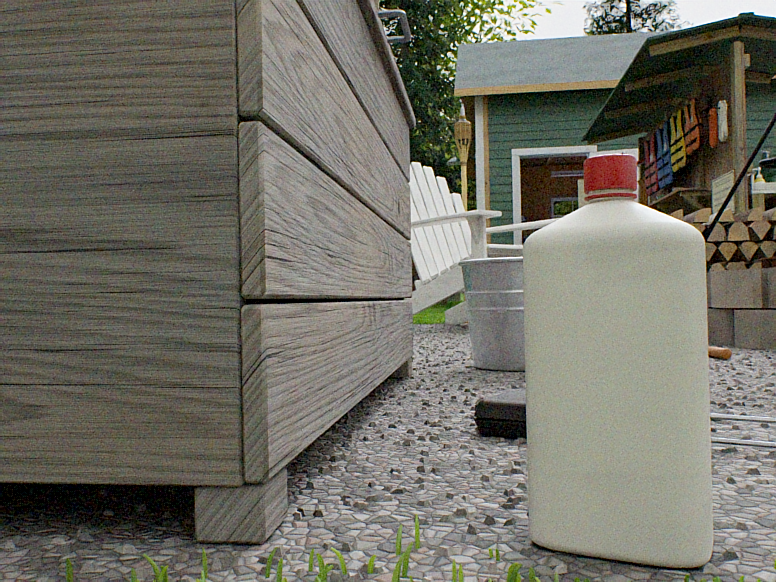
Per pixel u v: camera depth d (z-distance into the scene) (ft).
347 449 2.538
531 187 49.003
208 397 1.551
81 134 1.599
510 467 2.219
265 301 3.670
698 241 1.378
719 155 17.621
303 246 1.889
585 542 1.434
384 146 3.607
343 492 1.971
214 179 1.557
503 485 2.012
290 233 1.760
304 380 1.869
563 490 1.456
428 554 1.480
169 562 1.462
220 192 1.555
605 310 1.419
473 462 2.273
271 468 1.560
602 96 30.083
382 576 1.367
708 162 18.467
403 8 64.623
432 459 2.355
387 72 3.792
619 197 1.481
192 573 1.400
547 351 1.477
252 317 1.541
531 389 1.504
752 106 29.293
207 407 1.551
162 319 1.567
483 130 30.733
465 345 8.007
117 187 1.586
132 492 2.013
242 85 1.552
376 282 3.223
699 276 1.377
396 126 4.175
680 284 1.365
